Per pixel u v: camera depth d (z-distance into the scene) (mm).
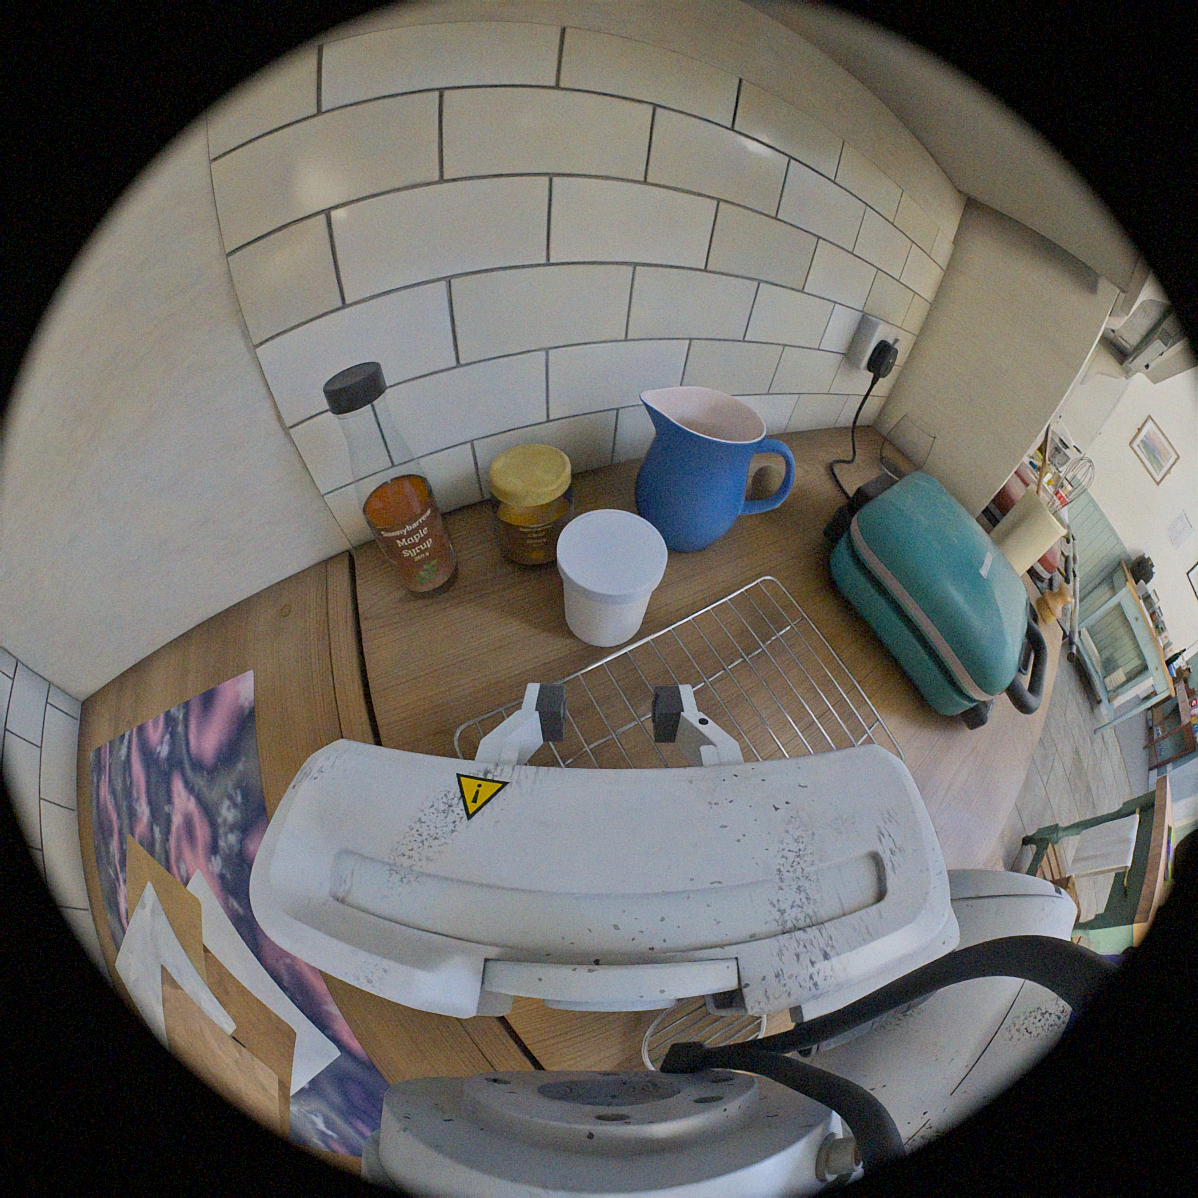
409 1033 109
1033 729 264
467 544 346
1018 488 501
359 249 131
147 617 199
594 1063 115
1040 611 384
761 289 284
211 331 106
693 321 298
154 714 187
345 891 57
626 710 274
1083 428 831
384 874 64
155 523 160
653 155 141
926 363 432
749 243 232
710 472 276
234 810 174
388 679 266
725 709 257
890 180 153
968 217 173
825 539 395
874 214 203
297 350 161
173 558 195
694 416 317
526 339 254
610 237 200
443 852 72
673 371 343
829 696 289
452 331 221
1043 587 429
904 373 486
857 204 192
